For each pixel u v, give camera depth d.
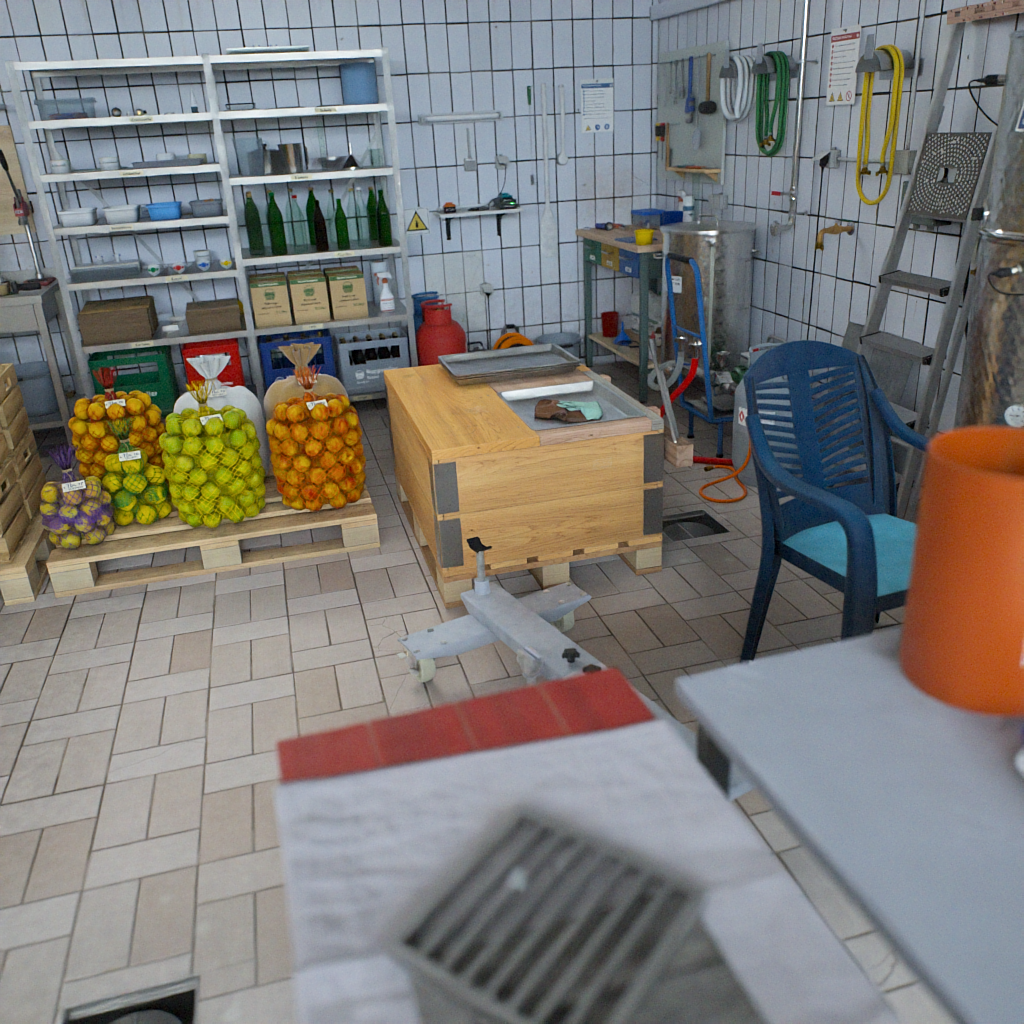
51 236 4.523
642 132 5.670
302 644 2.965
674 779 1.117
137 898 2.007
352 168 4.863
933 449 1.174
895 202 3.679
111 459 3.501
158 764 2.432
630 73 5.520
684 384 4.299
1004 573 1.079
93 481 3.374
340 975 0.881
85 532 3.425
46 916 1.971
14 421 3.601
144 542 3.427
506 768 1.152
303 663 2.858
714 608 3.042
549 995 0.850
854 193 3.920
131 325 4.815
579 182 5.682
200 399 3.449
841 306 4.129
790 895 0.939
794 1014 0.821
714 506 3.827
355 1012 0.844
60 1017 1.740
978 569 1.093
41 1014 1.748
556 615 2.804
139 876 2.065
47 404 4.904
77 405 3.655
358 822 1.077
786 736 1.140
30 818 2.261
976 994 0.799
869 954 1.777
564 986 0.838
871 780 1.058
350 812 1.094
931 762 1.082
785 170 4.397
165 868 2.083
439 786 1.128
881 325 3.878
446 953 0.899
